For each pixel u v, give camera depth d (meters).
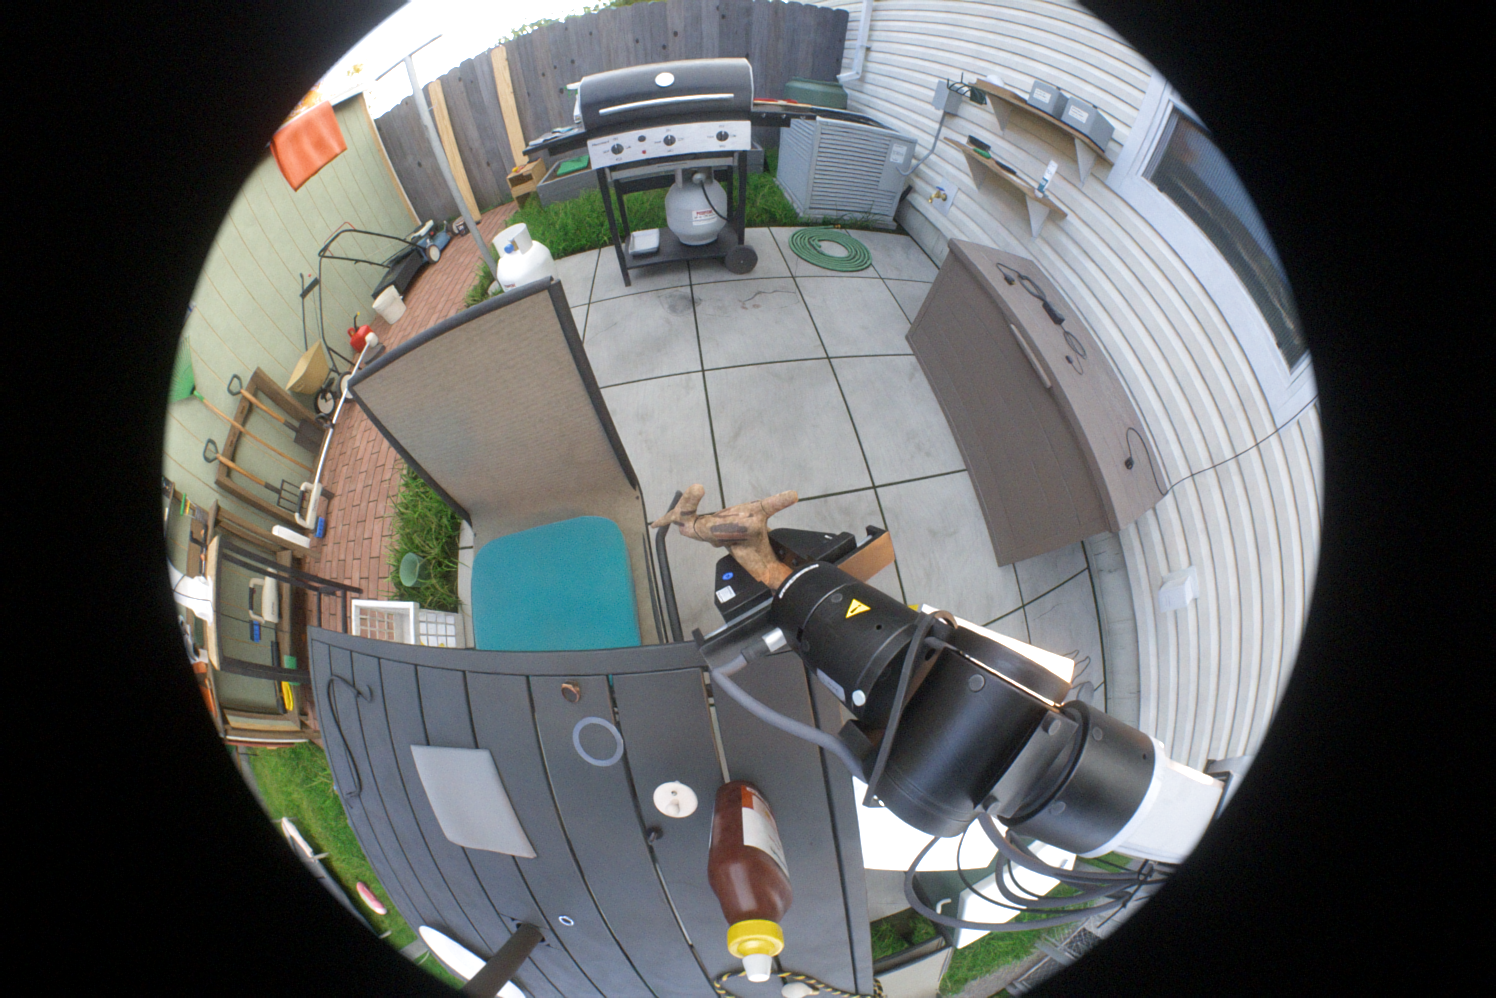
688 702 0.305
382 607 0.687
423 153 1.274
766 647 0.183
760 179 2.040
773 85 1.790
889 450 1.236
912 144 1.310
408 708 0.256
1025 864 0.057
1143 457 0.615
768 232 1.806
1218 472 0.358
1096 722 0.056
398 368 0.336
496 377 0.427
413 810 0.183
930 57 0.781
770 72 1.650
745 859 0.139
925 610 0.398
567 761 0.267
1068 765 0.052
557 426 0.541
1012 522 0.984
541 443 0.559
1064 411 0.692
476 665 0.298
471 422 0.471
